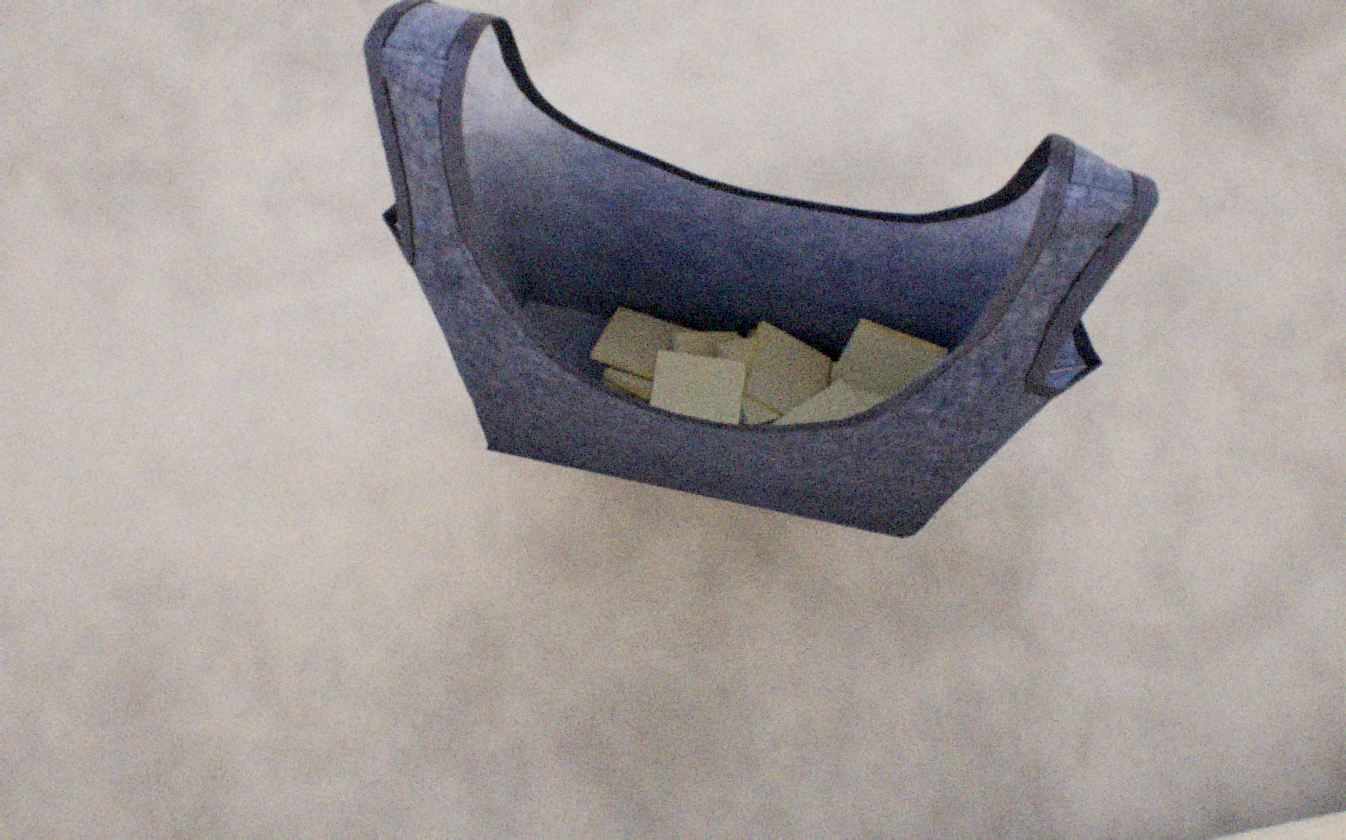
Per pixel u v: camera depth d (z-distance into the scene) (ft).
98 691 3.943
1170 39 4.639
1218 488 4.172
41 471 4.135
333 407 4.208
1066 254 2.181
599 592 4.050
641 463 3.528
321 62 4.565
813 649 4.009
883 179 4.467
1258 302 4.357
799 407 3.575
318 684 3.958
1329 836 3.352
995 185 4.466
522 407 3.125
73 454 4.152
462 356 2.917
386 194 4.425
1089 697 3.979
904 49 4.612
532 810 3.863
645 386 3.614
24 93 4.515
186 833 3.831
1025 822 3.872
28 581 4.035
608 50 4.595
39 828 3.829
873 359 3.535
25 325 4.273
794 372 3.674
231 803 3.857
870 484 3.156
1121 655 4.017
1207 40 4.640
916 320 3.414
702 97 4.547
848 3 4.663
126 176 4.431
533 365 2.684
